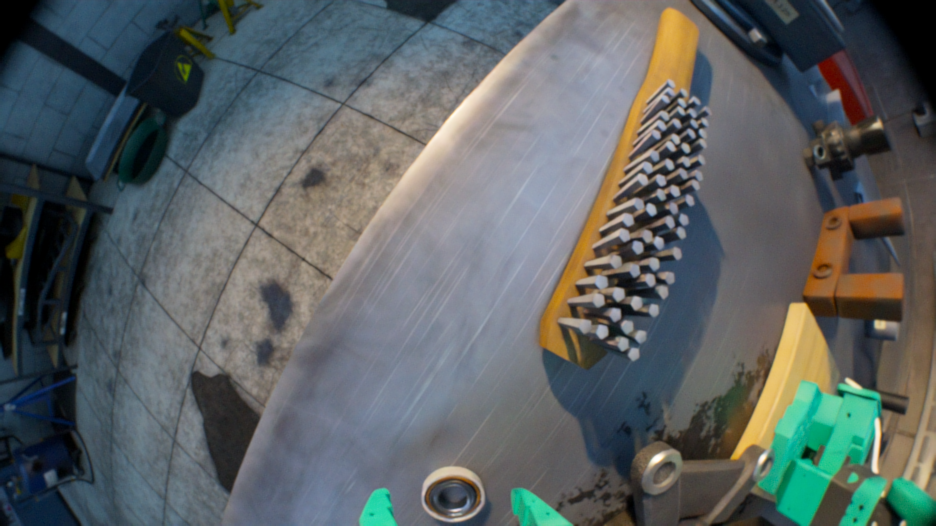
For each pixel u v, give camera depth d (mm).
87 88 483
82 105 521
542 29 125
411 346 132
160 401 1007
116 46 483
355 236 1009
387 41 967
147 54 583
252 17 916
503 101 127
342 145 989
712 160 132
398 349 132
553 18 125
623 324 94
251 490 133
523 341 133
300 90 967
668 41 110
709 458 141
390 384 132
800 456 110
